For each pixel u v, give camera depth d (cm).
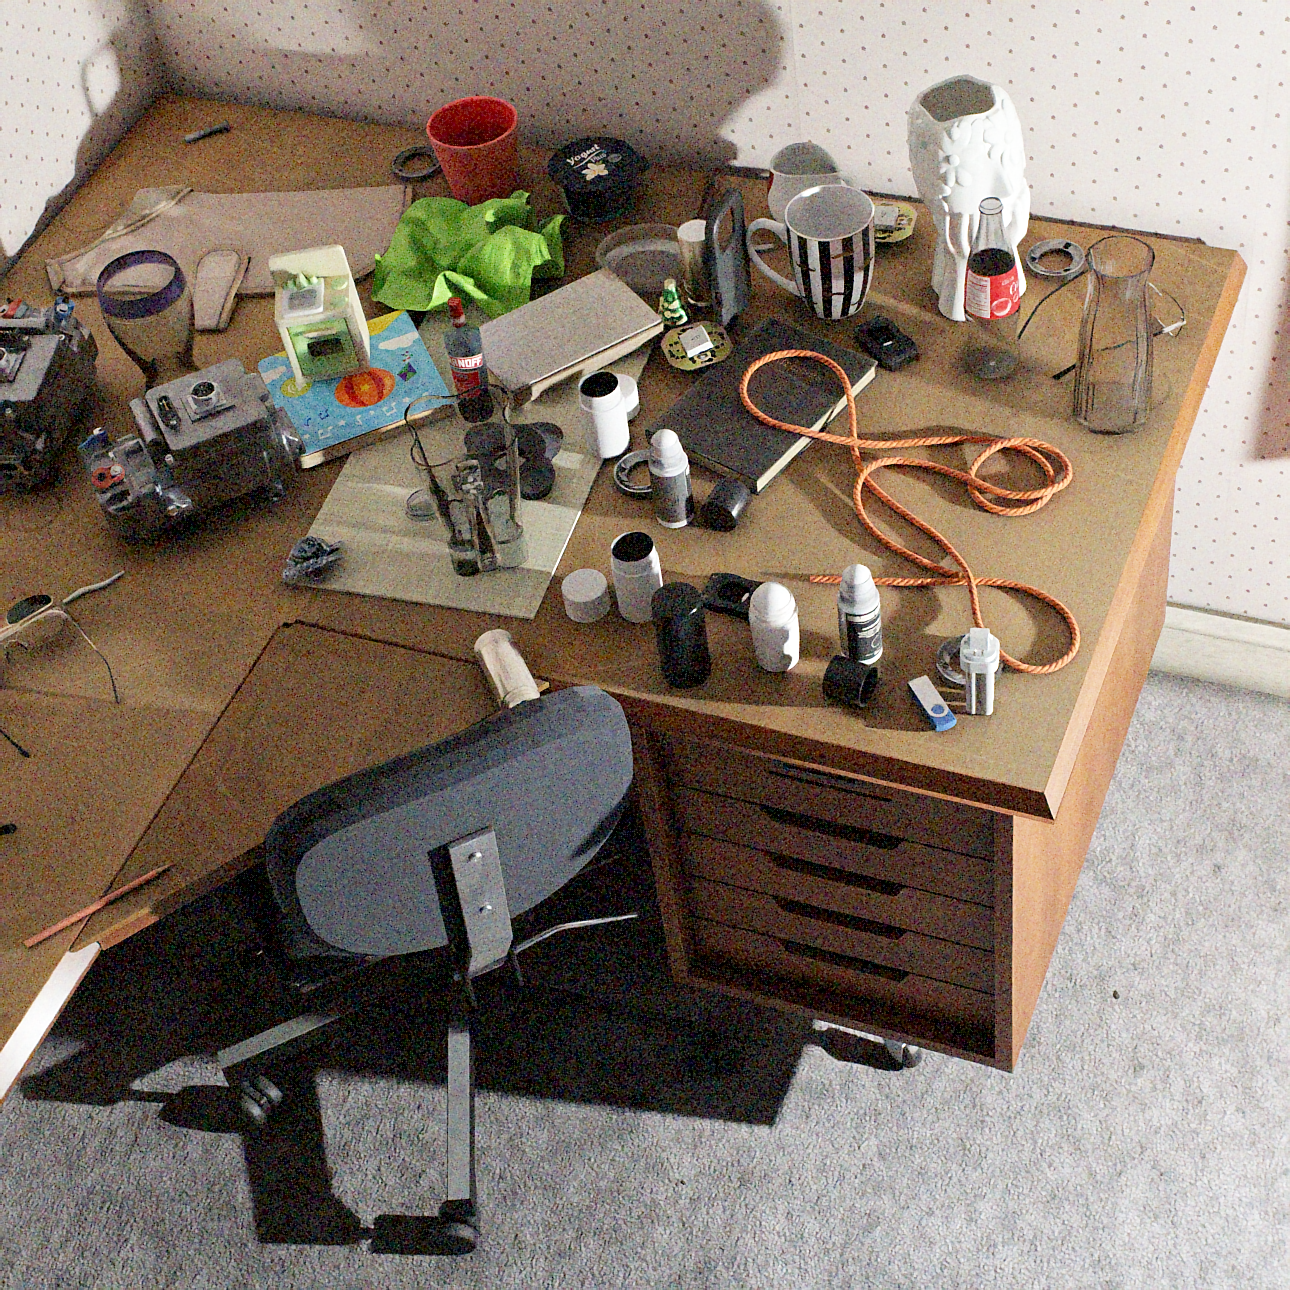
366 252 273.4
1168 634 305.6
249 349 265.5
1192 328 248.8
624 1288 260.3
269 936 244.8
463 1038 269.3
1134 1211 259.2
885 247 263.8
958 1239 259.5
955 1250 258.6
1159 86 247.4
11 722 230.5
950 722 214.9
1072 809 253.3
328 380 256.6
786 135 271.5
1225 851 290.3
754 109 270.5
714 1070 275.7
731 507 233.9
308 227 277.9
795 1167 267.9
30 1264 271.4
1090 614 223.1
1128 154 255.2
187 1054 288.5
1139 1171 262.4
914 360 250.5
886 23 254.8
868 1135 269.6
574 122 282.5
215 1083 285.1
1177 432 239.3
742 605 227.9
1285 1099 266.3
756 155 275.4
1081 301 253.8
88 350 258.2
